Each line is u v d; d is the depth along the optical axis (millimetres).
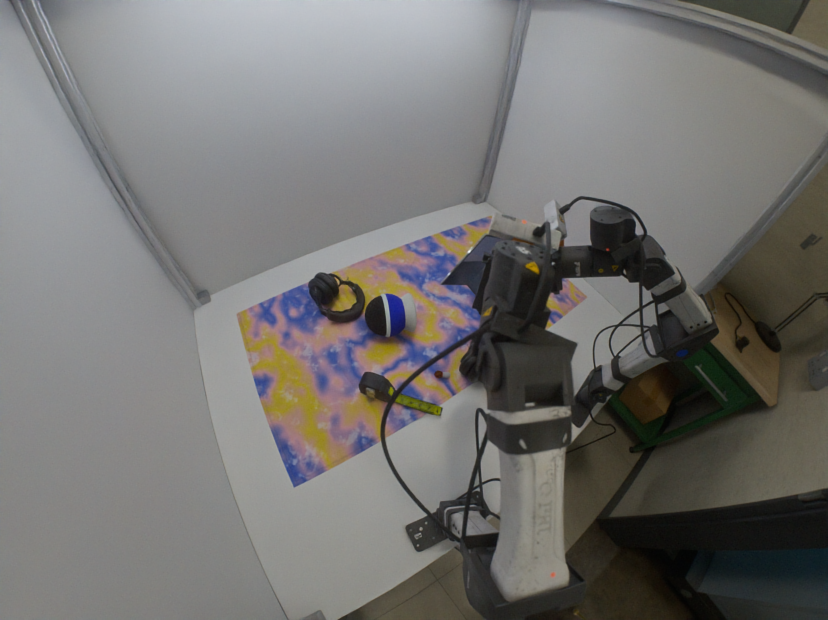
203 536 348
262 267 994
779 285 717
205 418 619
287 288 966
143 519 249
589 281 1094
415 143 989
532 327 245
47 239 247
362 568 479
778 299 733
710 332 382
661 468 981
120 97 379
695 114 500
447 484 616
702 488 644
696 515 580
